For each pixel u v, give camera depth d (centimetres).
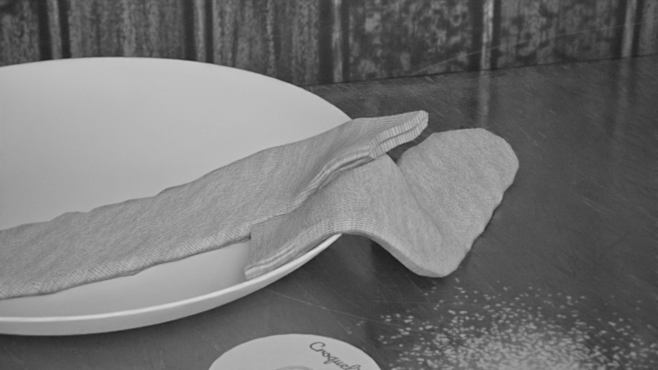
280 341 56.6
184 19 88.9
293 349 56.0
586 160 80.6
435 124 84.9
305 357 55.6
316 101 77.5
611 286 68.3
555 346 63.7
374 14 91.9
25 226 70.1
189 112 80.8
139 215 71.1
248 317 65.8
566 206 75.6
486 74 91.8
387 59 93.4
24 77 81.5
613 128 84.5
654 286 68.3
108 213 71.3
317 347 56.2
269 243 66.1
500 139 81.1
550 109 86.9
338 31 91.8
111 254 67.6
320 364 55.1
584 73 92.0
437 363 62.5
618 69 92.6
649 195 76.8
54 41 87.5
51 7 86.6
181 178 76.5
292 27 90.9
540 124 84.9
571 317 65.9
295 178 72.6
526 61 95.6
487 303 66.9
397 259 70.6
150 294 65.7
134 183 76.0
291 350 56.0
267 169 74.5
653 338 64.3
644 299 67.3
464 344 63.8
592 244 72.0
